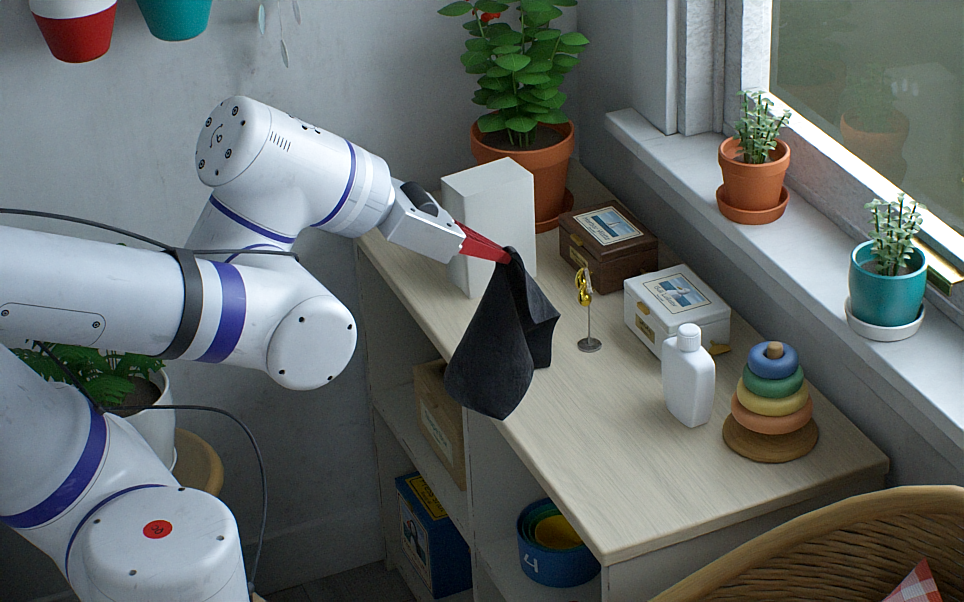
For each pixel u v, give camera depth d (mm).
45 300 1569
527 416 2085
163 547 1747
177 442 2418
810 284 1998
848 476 1970
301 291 1743
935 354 1869
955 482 1901
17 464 1780
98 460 1832
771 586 1849
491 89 2382
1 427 1751
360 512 2794
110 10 2156
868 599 1819
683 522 1908
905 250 1865
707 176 2221
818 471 1972
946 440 1865
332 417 2702
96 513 1827
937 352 1872
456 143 2559
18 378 1772
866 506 1748
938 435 1878
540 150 2366
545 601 2248
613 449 2024
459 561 2665
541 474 1994
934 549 1736
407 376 2666
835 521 1769
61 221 2368
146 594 1713
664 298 2165
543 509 2321
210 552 1738
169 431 2288
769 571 1833
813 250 2060
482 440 2263
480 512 2319
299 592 2800
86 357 2202
